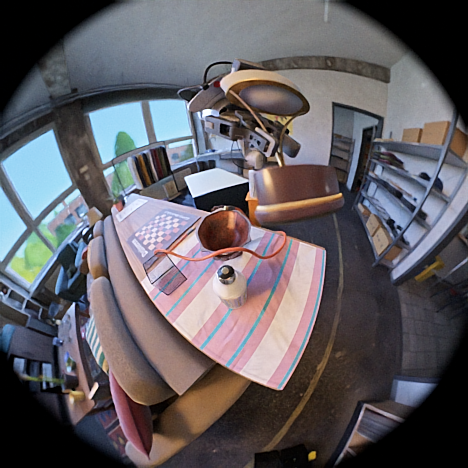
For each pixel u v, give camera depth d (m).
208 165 3.369
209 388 0.150
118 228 0.586
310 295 0.215
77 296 0.571
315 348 0.451
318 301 0.197
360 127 1.051
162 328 0.209
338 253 1.055
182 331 0.188
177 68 0.638
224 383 0.168
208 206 1.549
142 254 0.376
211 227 0.361
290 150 0.105
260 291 0.251
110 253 0.437
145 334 0.180
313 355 0.411
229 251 0.234
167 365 0.126
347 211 1.640
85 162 0.721
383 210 0.797
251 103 0.071
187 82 1.240
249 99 0.065
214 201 1.543
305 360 0.402
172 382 0.092
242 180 1.644
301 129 1.570
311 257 0.293
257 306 0.225
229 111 0.123
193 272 0.311
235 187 1.545
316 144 1.605
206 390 0.143
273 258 0.315
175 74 0.805
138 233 0.488
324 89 0.622
